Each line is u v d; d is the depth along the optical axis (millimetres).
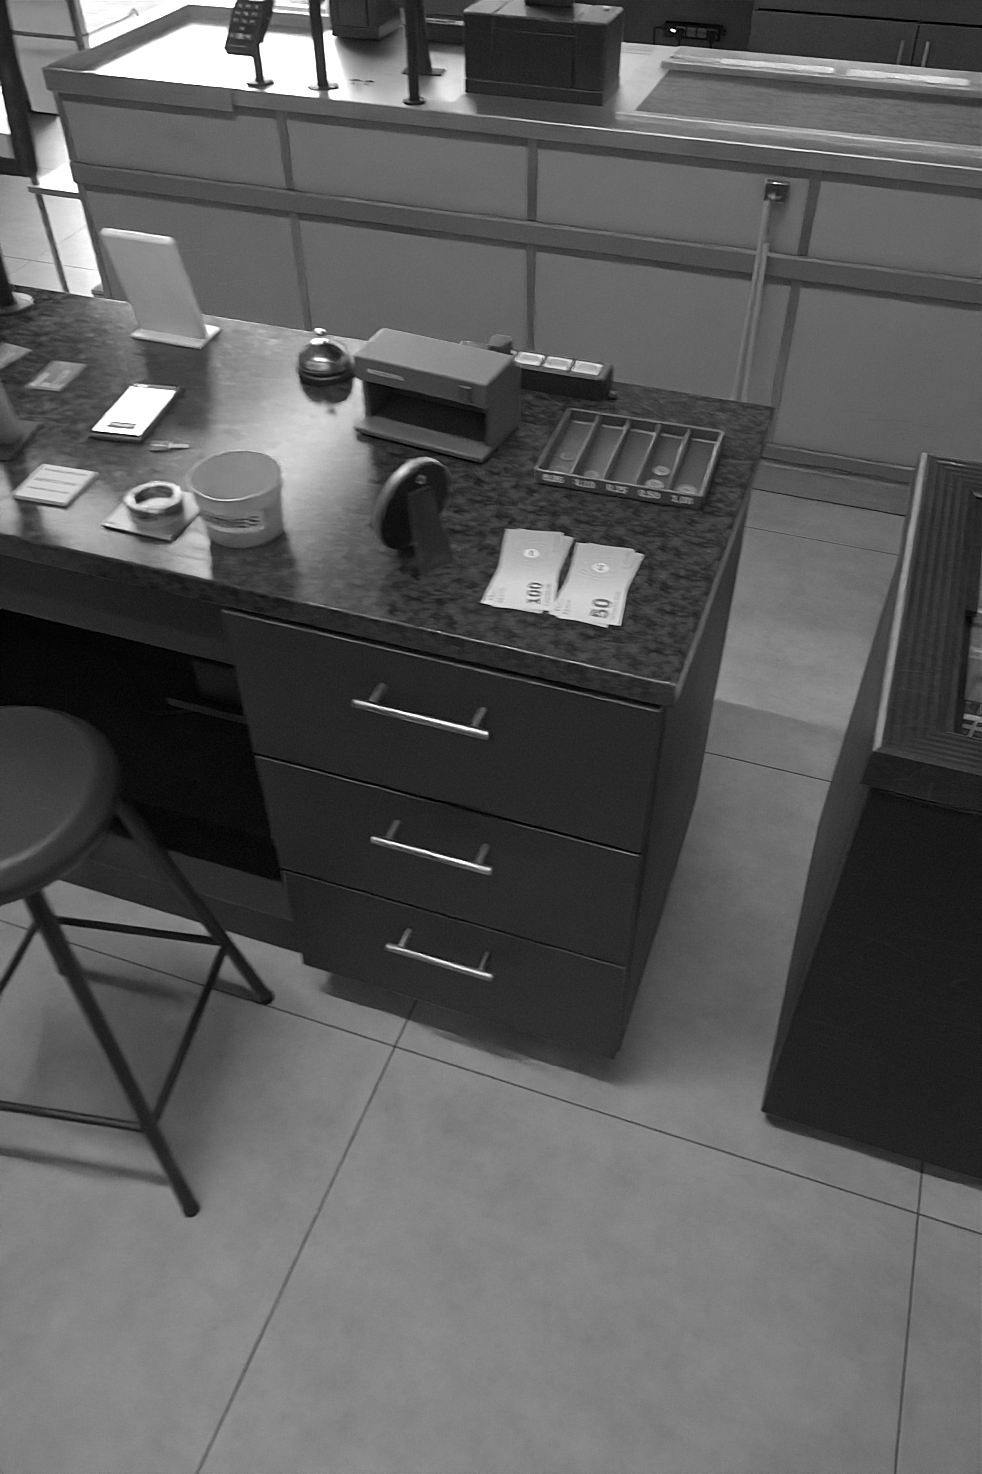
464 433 1546
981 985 1391
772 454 2958
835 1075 1629
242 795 2136
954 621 1340
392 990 1849
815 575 2826
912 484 1606
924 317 2613
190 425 1587
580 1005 1689
